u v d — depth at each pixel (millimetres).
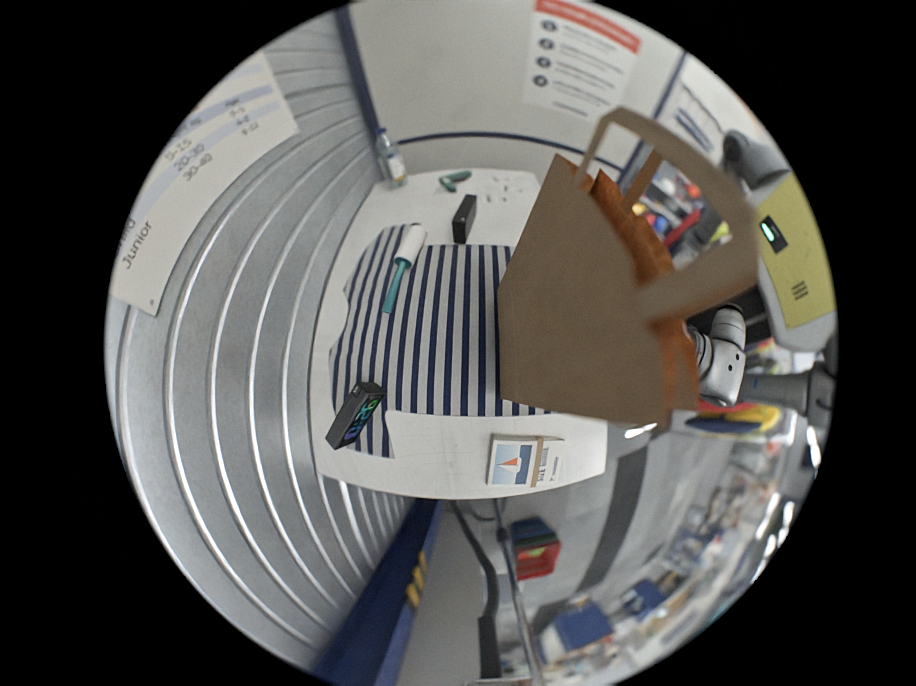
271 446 169
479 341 337
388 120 274
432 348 334
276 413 205
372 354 332
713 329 94
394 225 418
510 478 265
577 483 1011
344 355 331
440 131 382
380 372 324
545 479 262
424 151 475
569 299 114
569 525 906
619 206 88
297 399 272
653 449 1020
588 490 987
